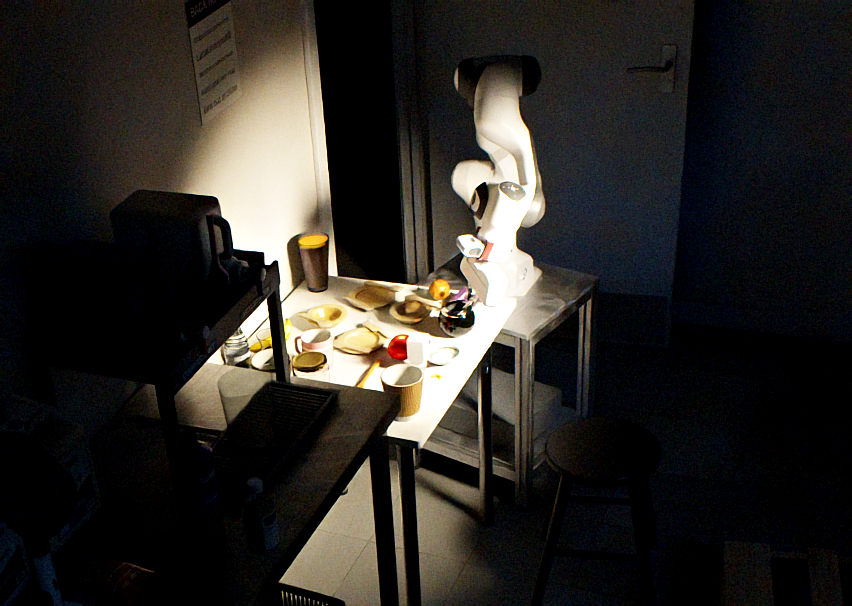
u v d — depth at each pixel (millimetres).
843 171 4110
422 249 4749
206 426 2901
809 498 3768
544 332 3623
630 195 4267
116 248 2573
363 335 3440
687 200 4413
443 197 4554
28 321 2671
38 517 2230
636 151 4177
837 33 3900
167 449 2594
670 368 4429
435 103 4370
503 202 3093
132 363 2509
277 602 2454
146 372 2502
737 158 4252
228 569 2477
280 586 3245
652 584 3405
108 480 2783
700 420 4159
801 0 3899
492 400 3978
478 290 3221
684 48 3937
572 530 3806
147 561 2534
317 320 3479
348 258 5465
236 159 3314
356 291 3631
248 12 3233
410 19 4281
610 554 3411
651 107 4078
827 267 4303
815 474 3854
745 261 4431
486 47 4189
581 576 3638
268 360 3253
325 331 3319
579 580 3625
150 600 2435
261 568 2465
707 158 4301
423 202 4652
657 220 4277
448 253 4672
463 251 3161
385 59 7180
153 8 2864
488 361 3558
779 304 4455
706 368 4398
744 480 3880
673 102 4041
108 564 2501
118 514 2676
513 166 3515
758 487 3844
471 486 4051
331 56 7019
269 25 3340
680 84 4001
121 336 2566
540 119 4249
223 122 3223
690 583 3550
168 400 2515
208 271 2729
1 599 2436
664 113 4072
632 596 3542
